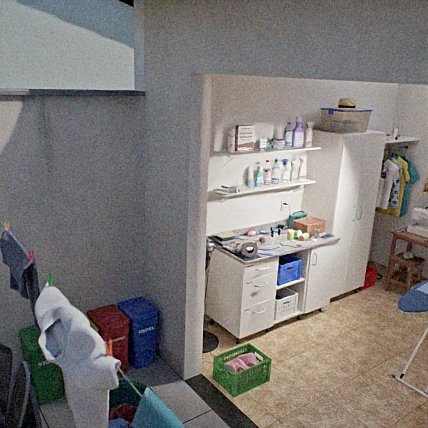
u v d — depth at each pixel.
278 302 4.678
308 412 3.628
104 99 3.594
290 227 5.137
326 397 3.806
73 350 1.515
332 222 4.973
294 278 4.744
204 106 3.333
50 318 1.599
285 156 4.948
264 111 4.605
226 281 4.436
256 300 4.402
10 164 3.305
